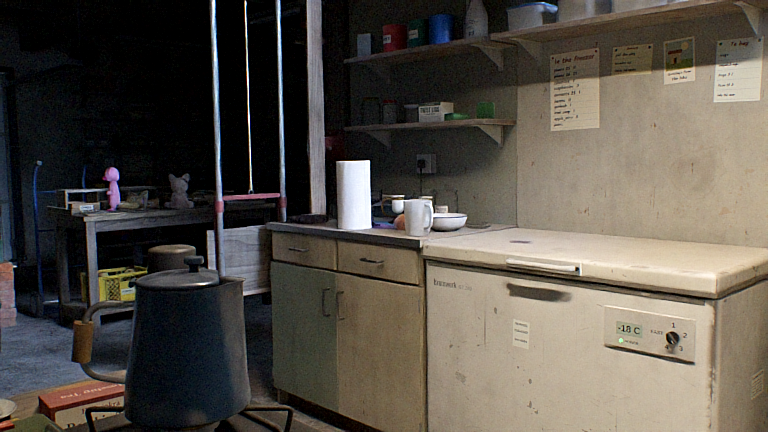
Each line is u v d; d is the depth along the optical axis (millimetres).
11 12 6917
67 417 904
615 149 2493
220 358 762
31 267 7301
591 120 2550
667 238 2377
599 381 1917
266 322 4738
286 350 3064
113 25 7642
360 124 3491
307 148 3505
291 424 841
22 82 7266
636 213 2453
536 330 2058
